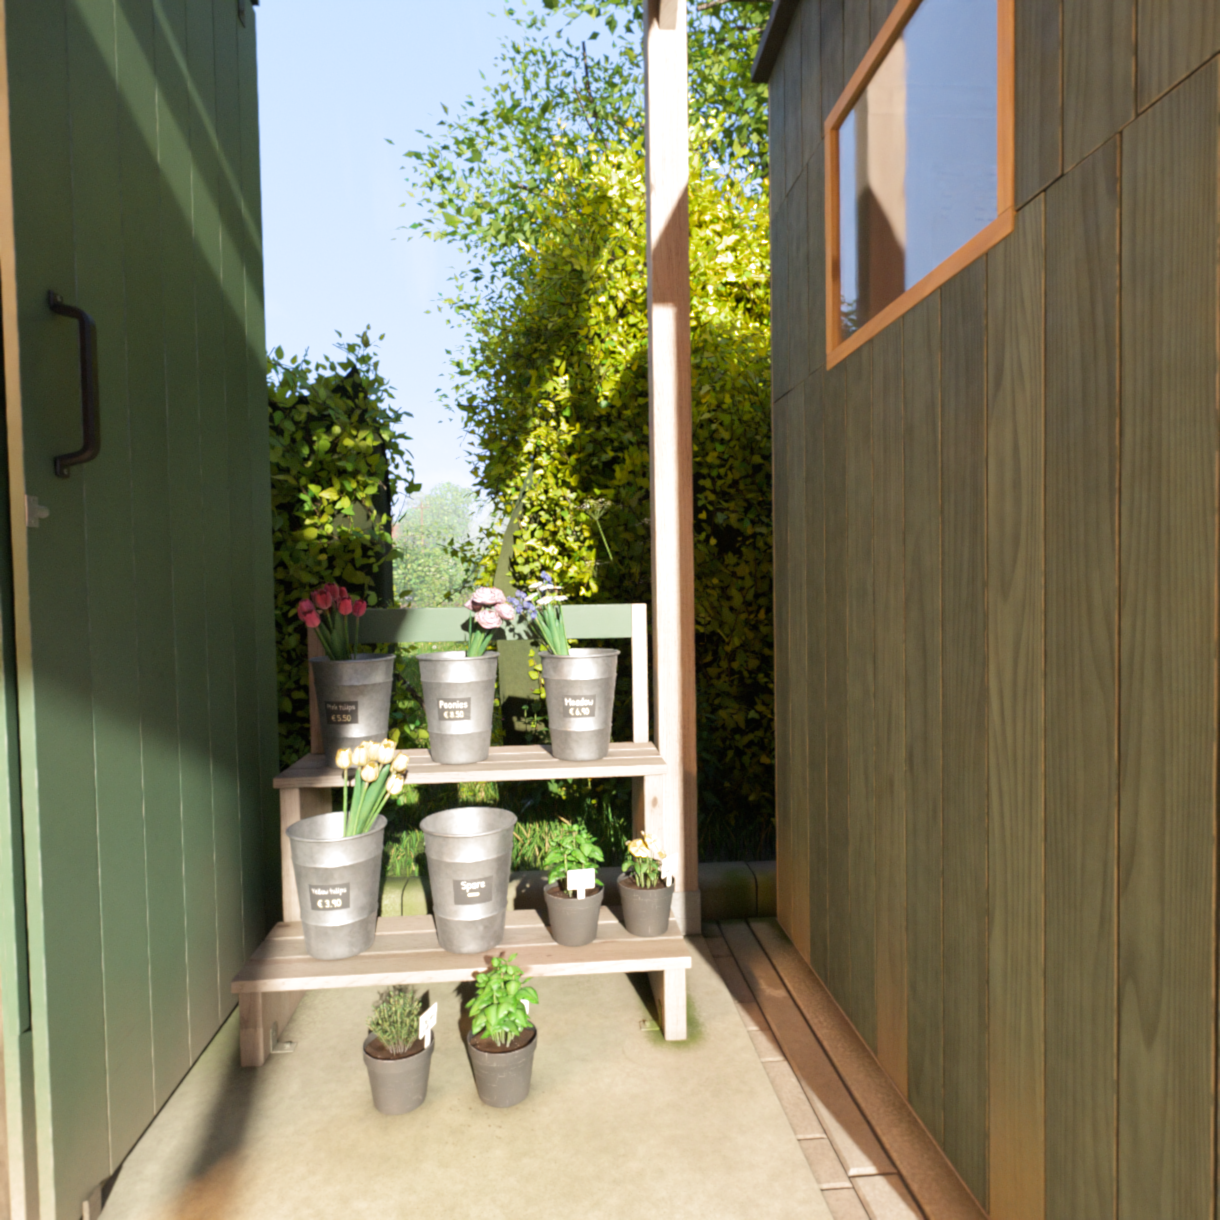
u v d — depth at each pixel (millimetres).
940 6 1724
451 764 1737
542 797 2726
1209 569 683
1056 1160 907
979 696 1048
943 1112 1169
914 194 1958
